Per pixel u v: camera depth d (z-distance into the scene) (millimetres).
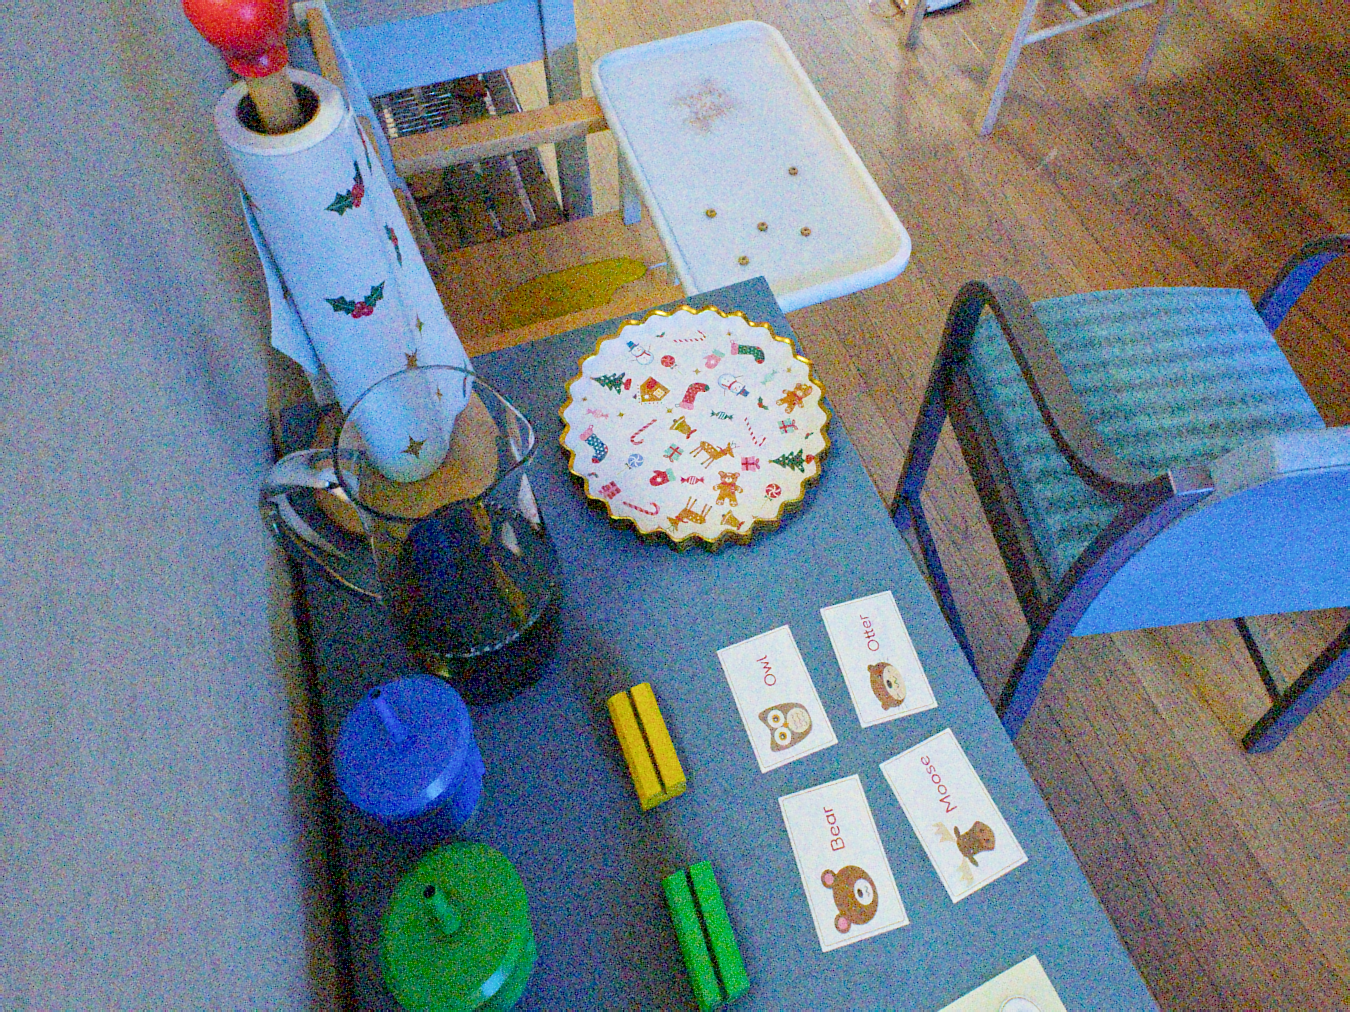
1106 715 1598
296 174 533
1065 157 2351
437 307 698
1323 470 821
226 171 953
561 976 583
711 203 1130
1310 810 1529
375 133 1138
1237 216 2241
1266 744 1547
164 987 376
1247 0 2677
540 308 1285
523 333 1027
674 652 695
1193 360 1383
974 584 1722
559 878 612
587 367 810
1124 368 1375
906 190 2284
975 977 588
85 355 461
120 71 686
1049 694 1615
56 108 536
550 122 1215
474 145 1190
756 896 608
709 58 1277
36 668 342
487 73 1739
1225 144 2374
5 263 414
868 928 599
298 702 658
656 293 1063
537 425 803
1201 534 1008
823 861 619
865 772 651
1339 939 1438
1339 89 2472
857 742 662
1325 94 2464
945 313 2075
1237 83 2496
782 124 1208
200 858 432
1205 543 1038
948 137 2388
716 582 726
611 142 2360
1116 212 2248
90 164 556
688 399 801
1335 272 2146
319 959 564
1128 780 1543
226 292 791
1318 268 1388
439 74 1310
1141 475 996
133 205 610
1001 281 1244
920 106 2451
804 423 790
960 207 2254
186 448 567
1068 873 621
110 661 395
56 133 522
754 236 1101
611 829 628
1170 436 1311
